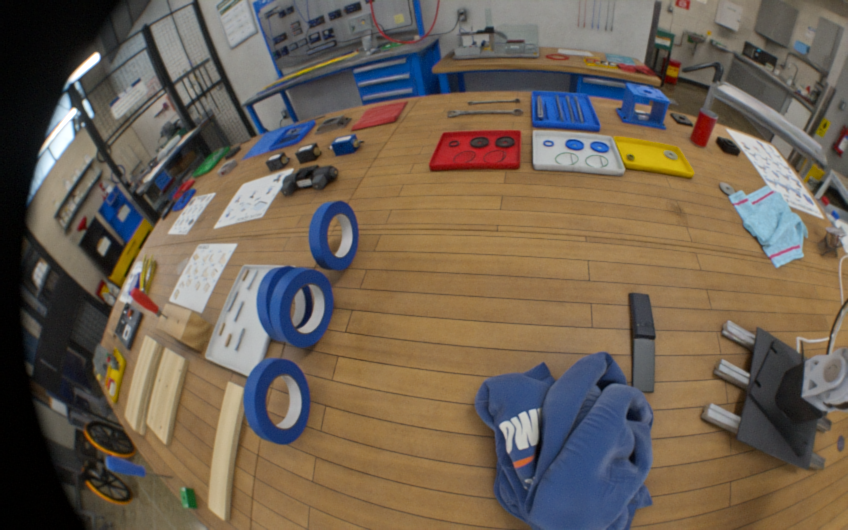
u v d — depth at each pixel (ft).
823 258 1.586
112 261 5.168
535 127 2.399
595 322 1.426
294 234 1.870
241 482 0.959
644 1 4.250
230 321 1.485
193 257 1.892
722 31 7.869
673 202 1.870
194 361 1.327
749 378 1.128
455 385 1.294
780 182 2.117
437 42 5.677
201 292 1.647
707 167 2.136
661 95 2.241
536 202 1.873
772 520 0.749
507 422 0.954
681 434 1.103
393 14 4.785
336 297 1.560
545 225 1.765
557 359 1.339
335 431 1.171
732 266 1.568
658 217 1.789
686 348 1.320
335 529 0.911
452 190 1.972
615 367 1.084
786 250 1.609
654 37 5.081
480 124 2.476
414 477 1.075
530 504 0.745
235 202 2.257
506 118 2.524
